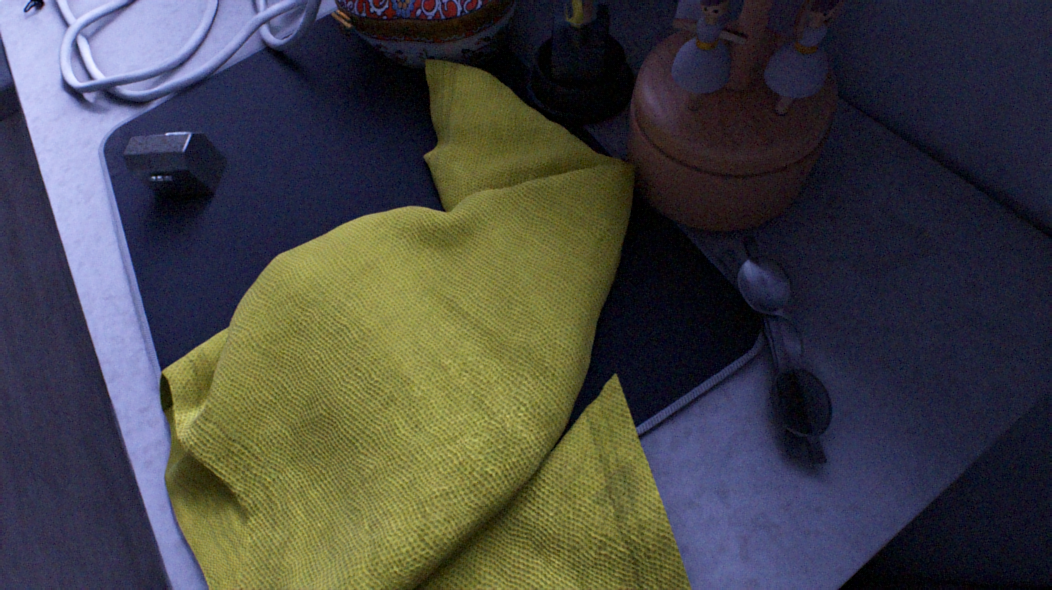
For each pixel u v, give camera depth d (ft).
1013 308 0.847
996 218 0.916
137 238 1.168
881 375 0.834
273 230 1.120
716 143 0.818
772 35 0.913
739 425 0.834
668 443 0.838
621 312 0.927
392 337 0.878
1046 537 1.372
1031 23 0.763
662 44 0.929
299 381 0.880
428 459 0.791
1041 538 1.390
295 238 1.102
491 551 0.793
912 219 0.938
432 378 0.853
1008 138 0.884
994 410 0.789
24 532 3.551
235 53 1.422
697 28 0.732
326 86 1.288
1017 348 0.821
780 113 0.827
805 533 0.758
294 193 1.155
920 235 0.923
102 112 1.401
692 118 0.846
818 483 0.783
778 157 0.813
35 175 5.099
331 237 0.980
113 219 1.225
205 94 1.344
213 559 0.844
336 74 1.301
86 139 1.363
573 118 1.104
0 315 4.405
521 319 0.853
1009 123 0.869
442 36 1.098
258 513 0.854
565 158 0.996
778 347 0.845
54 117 1.424
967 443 0.775
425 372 0.857
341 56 1.327
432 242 0.953
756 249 0.899
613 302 0.938
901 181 0.973
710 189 0.875
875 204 0.961
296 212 1.131
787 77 0.744
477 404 0.823
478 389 0.837
